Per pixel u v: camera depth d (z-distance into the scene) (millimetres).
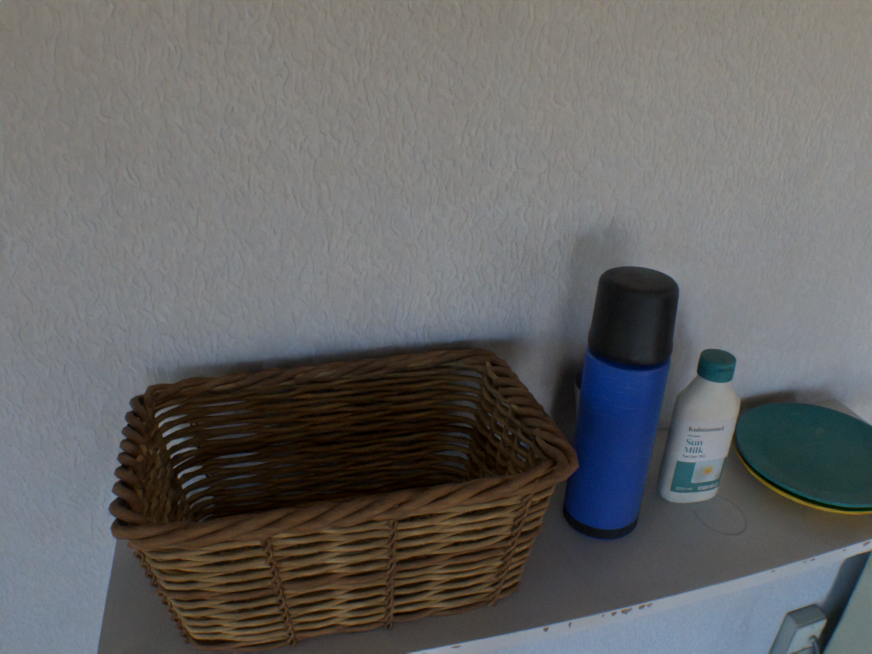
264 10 540
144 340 633
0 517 672
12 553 693
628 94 648
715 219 733
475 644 552
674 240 731
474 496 500
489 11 584
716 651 1111
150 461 538
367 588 594
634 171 685
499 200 663
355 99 590
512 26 595
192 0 523
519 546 560
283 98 574
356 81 583
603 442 616
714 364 644
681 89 659
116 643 528
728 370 642
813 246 785
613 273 590
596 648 1011
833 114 715
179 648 529
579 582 611
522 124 636
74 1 499
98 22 511
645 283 571
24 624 737
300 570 500
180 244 605
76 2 500
